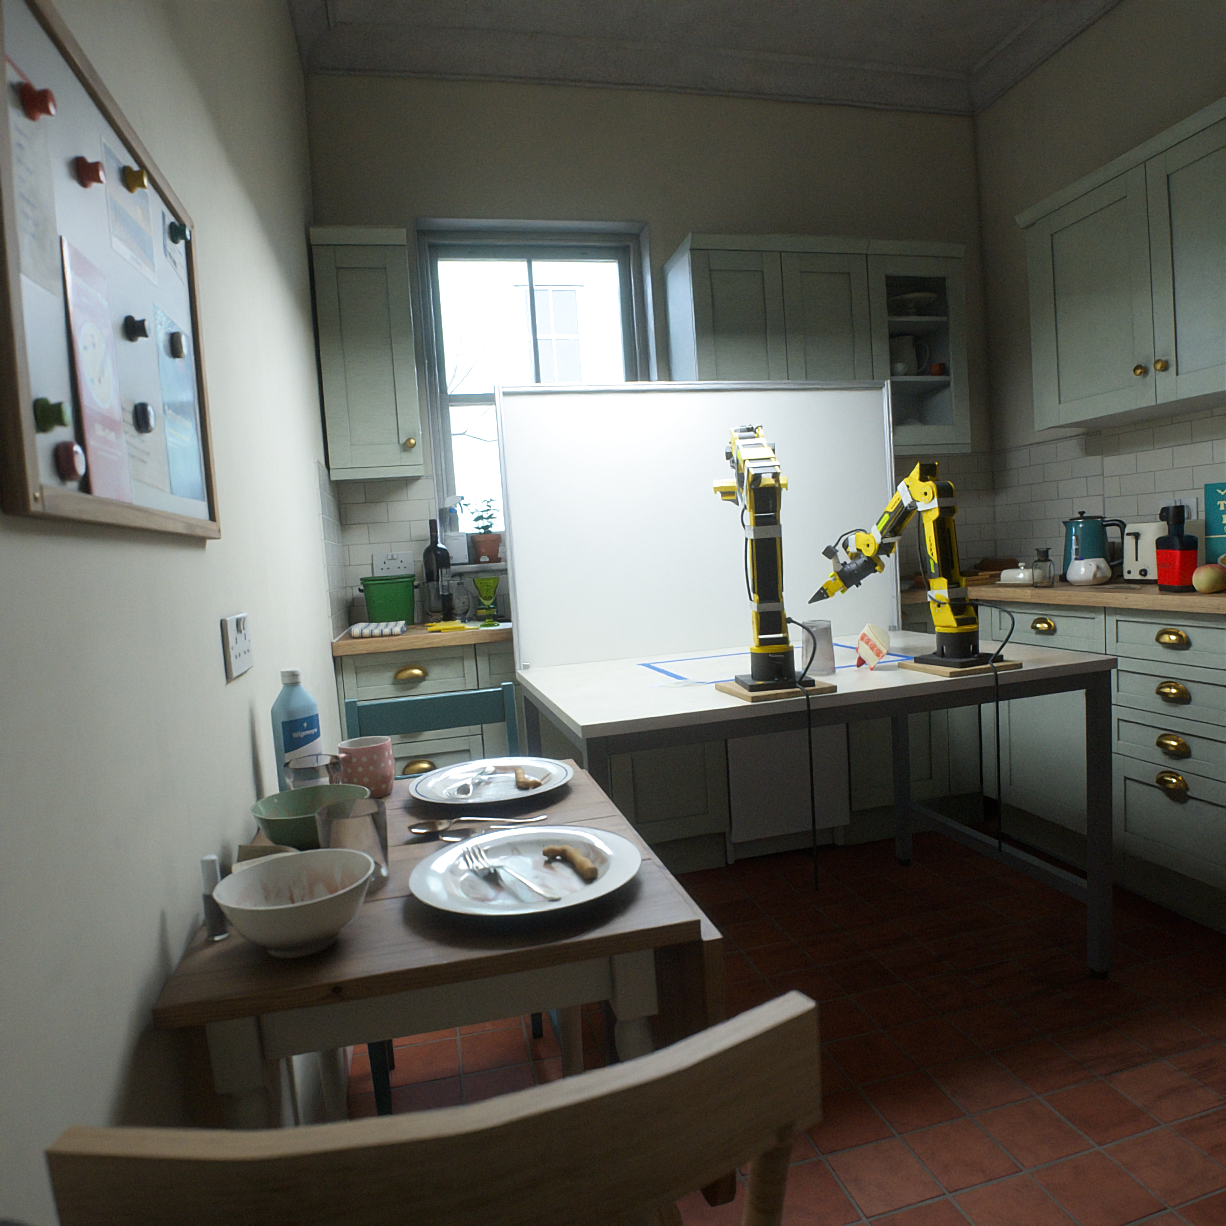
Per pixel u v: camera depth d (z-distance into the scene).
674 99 3.152
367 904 0.888
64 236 0.644
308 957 0.770
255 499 1.434
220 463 1.189
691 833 2.730
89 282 0.688
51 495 0.574
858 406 2.640
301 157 2.590
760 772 2.775
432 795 1.227
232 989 0.716
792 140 3.274
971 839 2.368
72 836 0.601
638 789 2.686
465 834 1.079
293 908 0.730
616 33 2.919
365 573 2.988
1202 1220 1.220
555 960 0.769
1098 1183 1.320
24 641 0.555
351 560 2.973
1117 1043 1.689
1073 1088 1.564
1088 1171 1.349
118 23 0.836
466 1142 0.361
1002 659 1.851
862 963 2.118
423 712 1.779
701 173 3.195
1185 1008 1.786
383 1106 1.407
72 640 0.634
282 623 1.606
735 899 2.574
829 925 2.346
